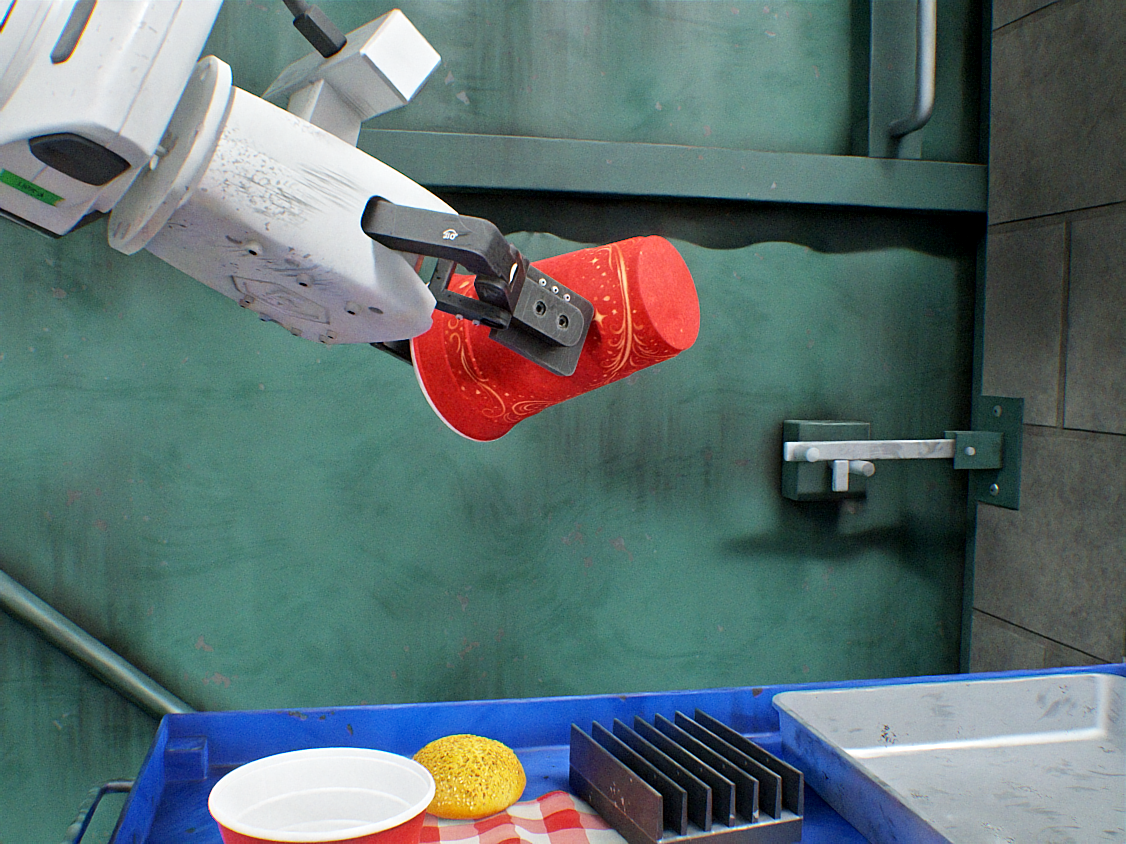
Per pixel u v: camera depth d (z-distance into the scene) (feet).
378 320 1.295
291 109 1.369
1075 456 3.248
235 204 1.147
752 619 3.802
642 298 1.415
